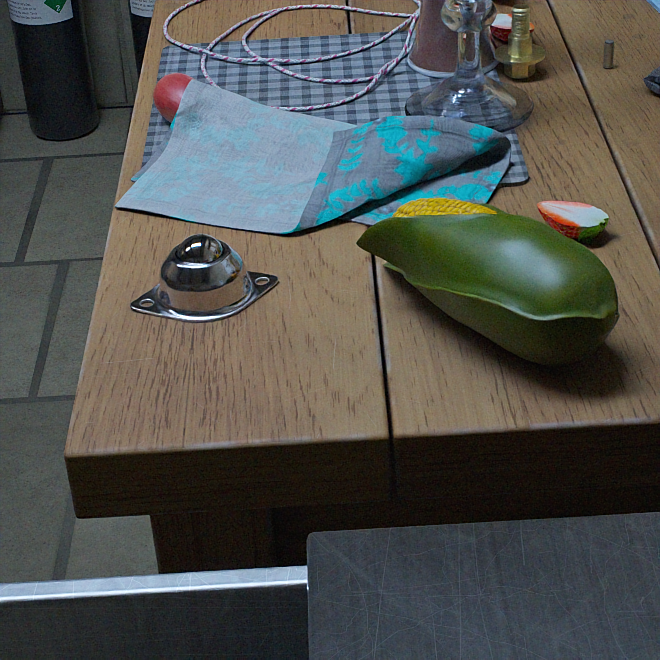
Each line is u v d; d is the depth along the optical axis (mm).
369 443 664
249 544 734
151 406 690
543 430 662
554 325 660
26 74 2866
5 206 2718
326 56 1014
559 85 967
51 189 2764
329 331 735
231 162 882
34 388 2222
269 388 697
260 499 680
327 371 706
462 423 666
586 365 698
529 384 688
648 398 674
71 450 665
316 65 1009
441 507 744
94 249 2563
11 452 2087
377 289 780
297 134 881
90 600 527
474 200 836
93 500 677
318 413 678
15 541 1926
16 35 2831
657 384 683
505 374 696
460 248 696
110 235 830
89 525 1944
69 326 2356
